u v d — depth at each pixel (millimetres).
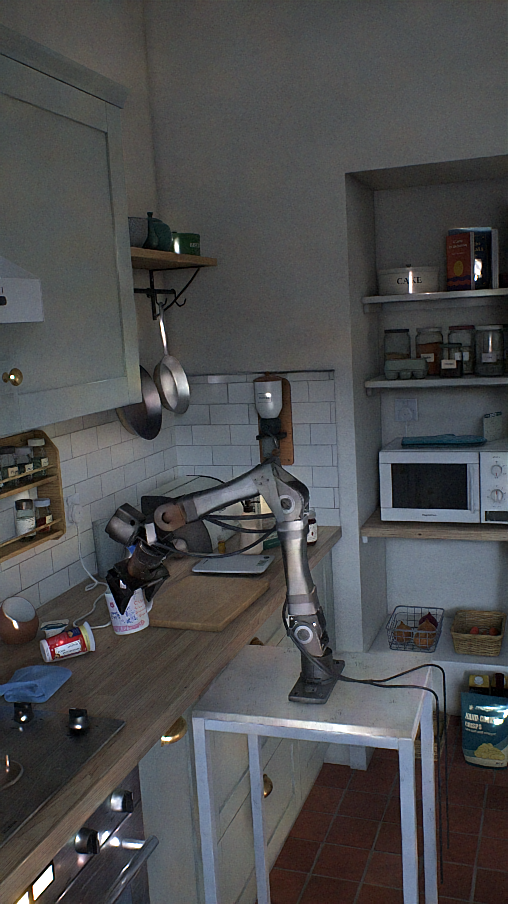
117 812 1487
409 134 2663
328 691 1634
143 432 2630
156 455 2951
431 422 3267
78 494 2465
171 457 3067
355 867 2526
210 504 1667
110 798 1482
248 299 2929
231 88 2827
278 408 2859
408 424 3298
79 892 1385
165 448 3020
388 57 2646
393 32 2629
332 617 2990
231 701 1637
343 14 2669
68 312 1836
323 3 2684
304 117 2763
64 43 2412
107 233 1997
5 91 1613
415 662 1769
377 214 3205
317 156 2770
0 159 1610
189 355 3038
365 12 2646
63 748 1479
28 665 1873
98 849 1378
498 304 3095
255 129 2823
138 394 2128
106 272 1992
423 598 3395
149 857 1631
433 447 2964
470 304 3128
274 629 2391
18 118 1665
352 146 2727
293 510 1614
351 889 2430
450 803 2828
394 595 3433
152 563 1738
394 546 3399
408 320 3232
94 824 1430
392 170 2755
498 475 2819
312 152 2773
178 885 1776
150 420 2676
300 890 2439
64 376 1820
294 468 2968
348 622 3005
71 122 1848
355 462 2899
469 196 3086
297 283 2862
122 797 1481
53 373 1780
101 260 1970
